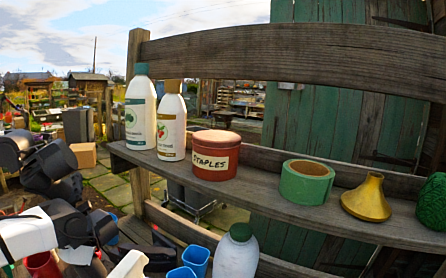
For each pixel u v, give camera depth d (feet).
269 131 3.384
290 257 3.638
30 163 0.870
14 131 0.812
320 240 3.327
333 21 2.620
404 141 2.474
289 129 3.246
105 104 13.936
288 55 1.082
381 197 0.706
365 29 0.814
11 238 0.470
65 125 9.855
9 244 0.455
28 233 0.549
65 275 1.123
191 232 1.777
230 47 1.274
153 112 1.564
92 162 8.819
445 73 0.599
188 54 1.469
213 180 1.103
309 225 0.768
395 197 0.859
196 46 1.419
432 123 1.980
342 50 0.910
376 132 2.669
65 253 0.759
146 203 2.114
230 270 1.001
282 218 0.835
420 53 0.666
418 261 1.643
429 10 1.766
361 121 2.750
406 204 0.773
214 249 1.653
